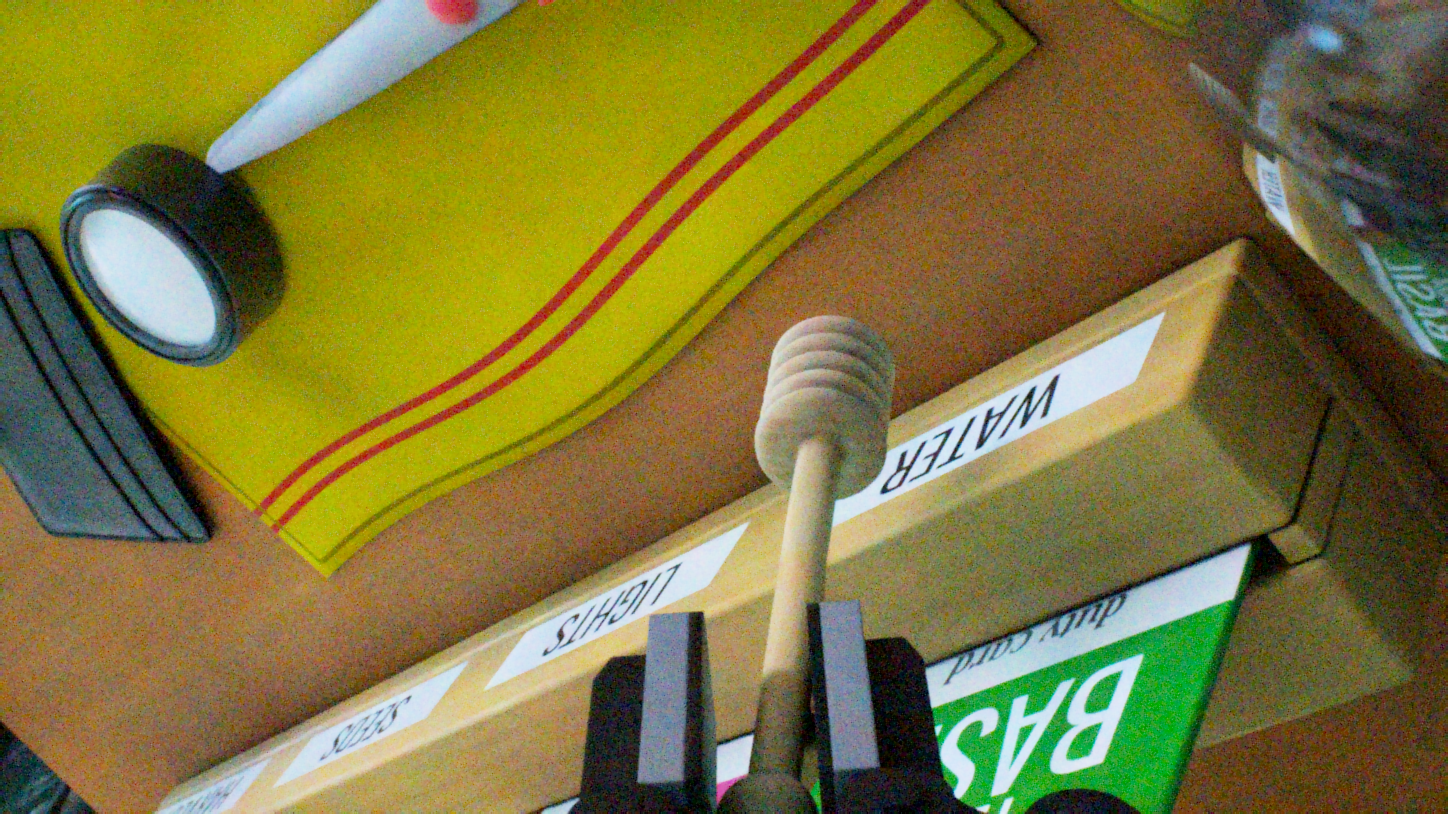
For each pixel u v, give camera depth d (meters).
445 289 0.385
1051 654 0.293
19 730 0.609
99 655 0.550
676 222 0.346
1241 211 0.295
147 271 0.390
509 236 0.367
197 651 0.522
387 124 0.364
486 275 0.377
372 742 0.439
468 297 0.383
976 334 0.333
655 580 0.377
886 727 0.206
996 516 0.293
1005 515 0.292
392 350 0.403
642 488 0.397
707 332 0.362
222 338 0.395
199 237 0.378
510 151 0.354
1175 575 0.284
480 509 0.426
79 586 0.530
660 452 0.388
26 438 0.482
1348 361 0.303
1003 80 0.300
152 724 0.562
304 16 0.356
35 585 0.542
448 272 0.381
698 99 0.327
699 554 0.370
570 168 0.350
